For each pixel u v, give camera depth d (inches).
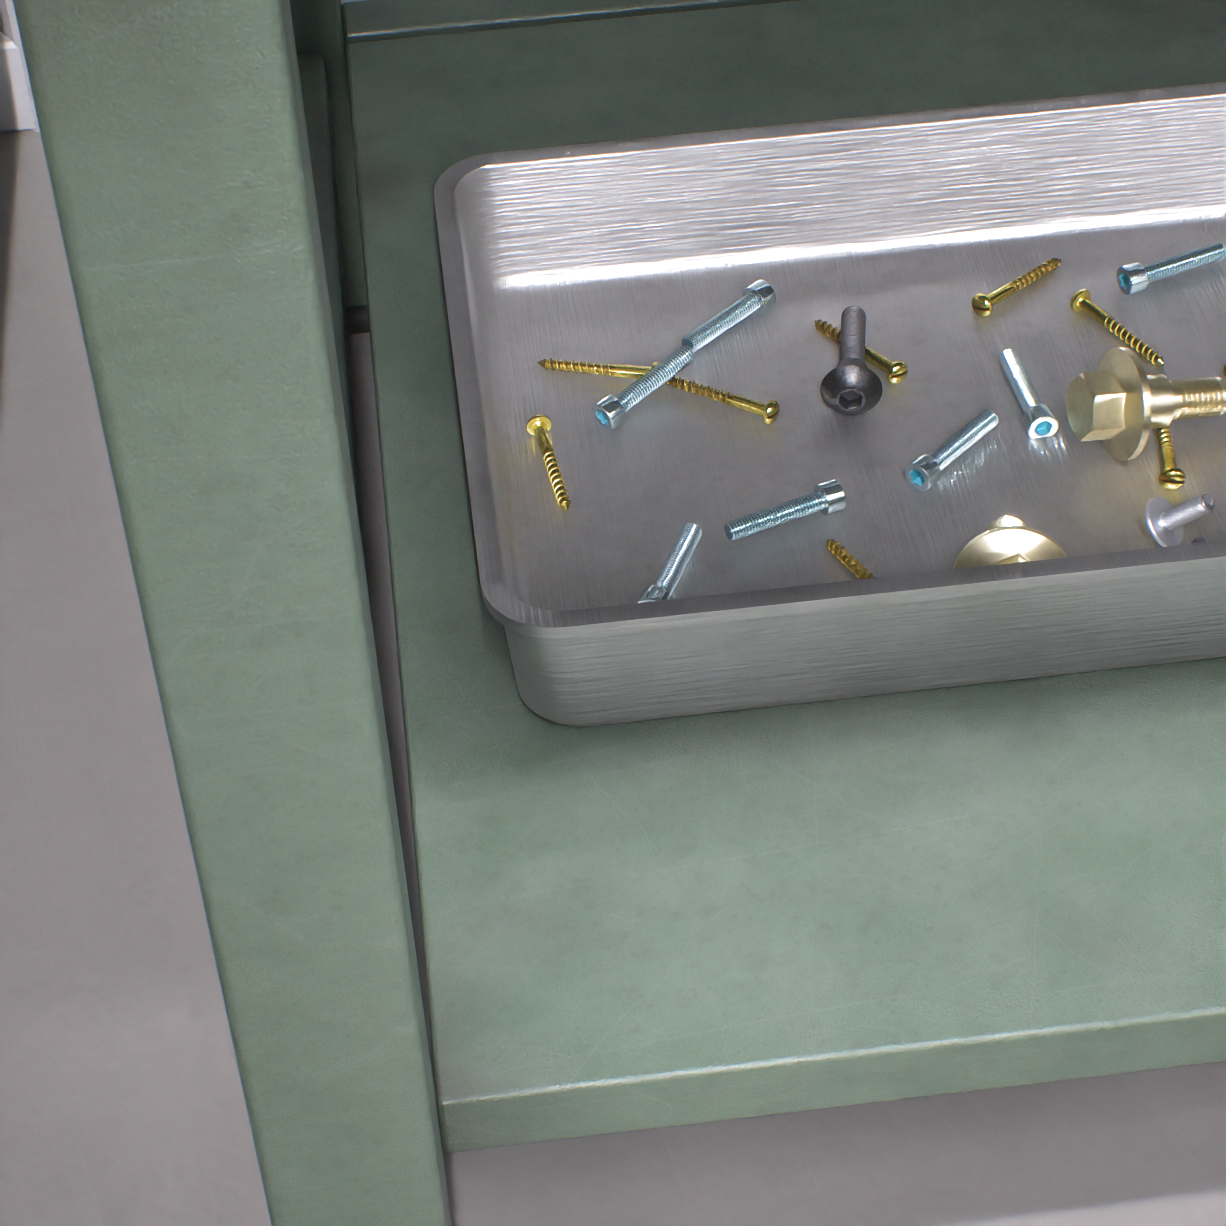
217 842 21.52
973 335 34.71
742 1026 27.23
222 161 17.28
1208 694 30.27
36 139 48.09
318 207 37.50
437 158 38.23
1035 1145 32.23
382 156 38.32
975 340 34.64
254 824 21.43
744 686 29.86
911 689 30.32
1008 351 34.08
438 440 33.87
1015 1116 32.53
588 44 40.19
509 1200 31.95
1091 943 27.82
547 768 29.84
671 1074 26.87
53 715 37.91
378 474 41.31
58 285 45.01
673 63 39.74
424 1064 23.88
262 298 18.03
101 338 18.10
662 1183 32.04
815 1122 32.58
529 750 30.04
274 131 17.17
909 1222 31.53
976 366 34.27
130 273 17.78
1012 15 40.33
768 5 40.77
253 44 16.74
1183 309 34.94
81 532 40.61
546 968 27.85
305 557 19.61
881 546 31.96
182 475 18.97
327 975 22.76
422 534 32.64
